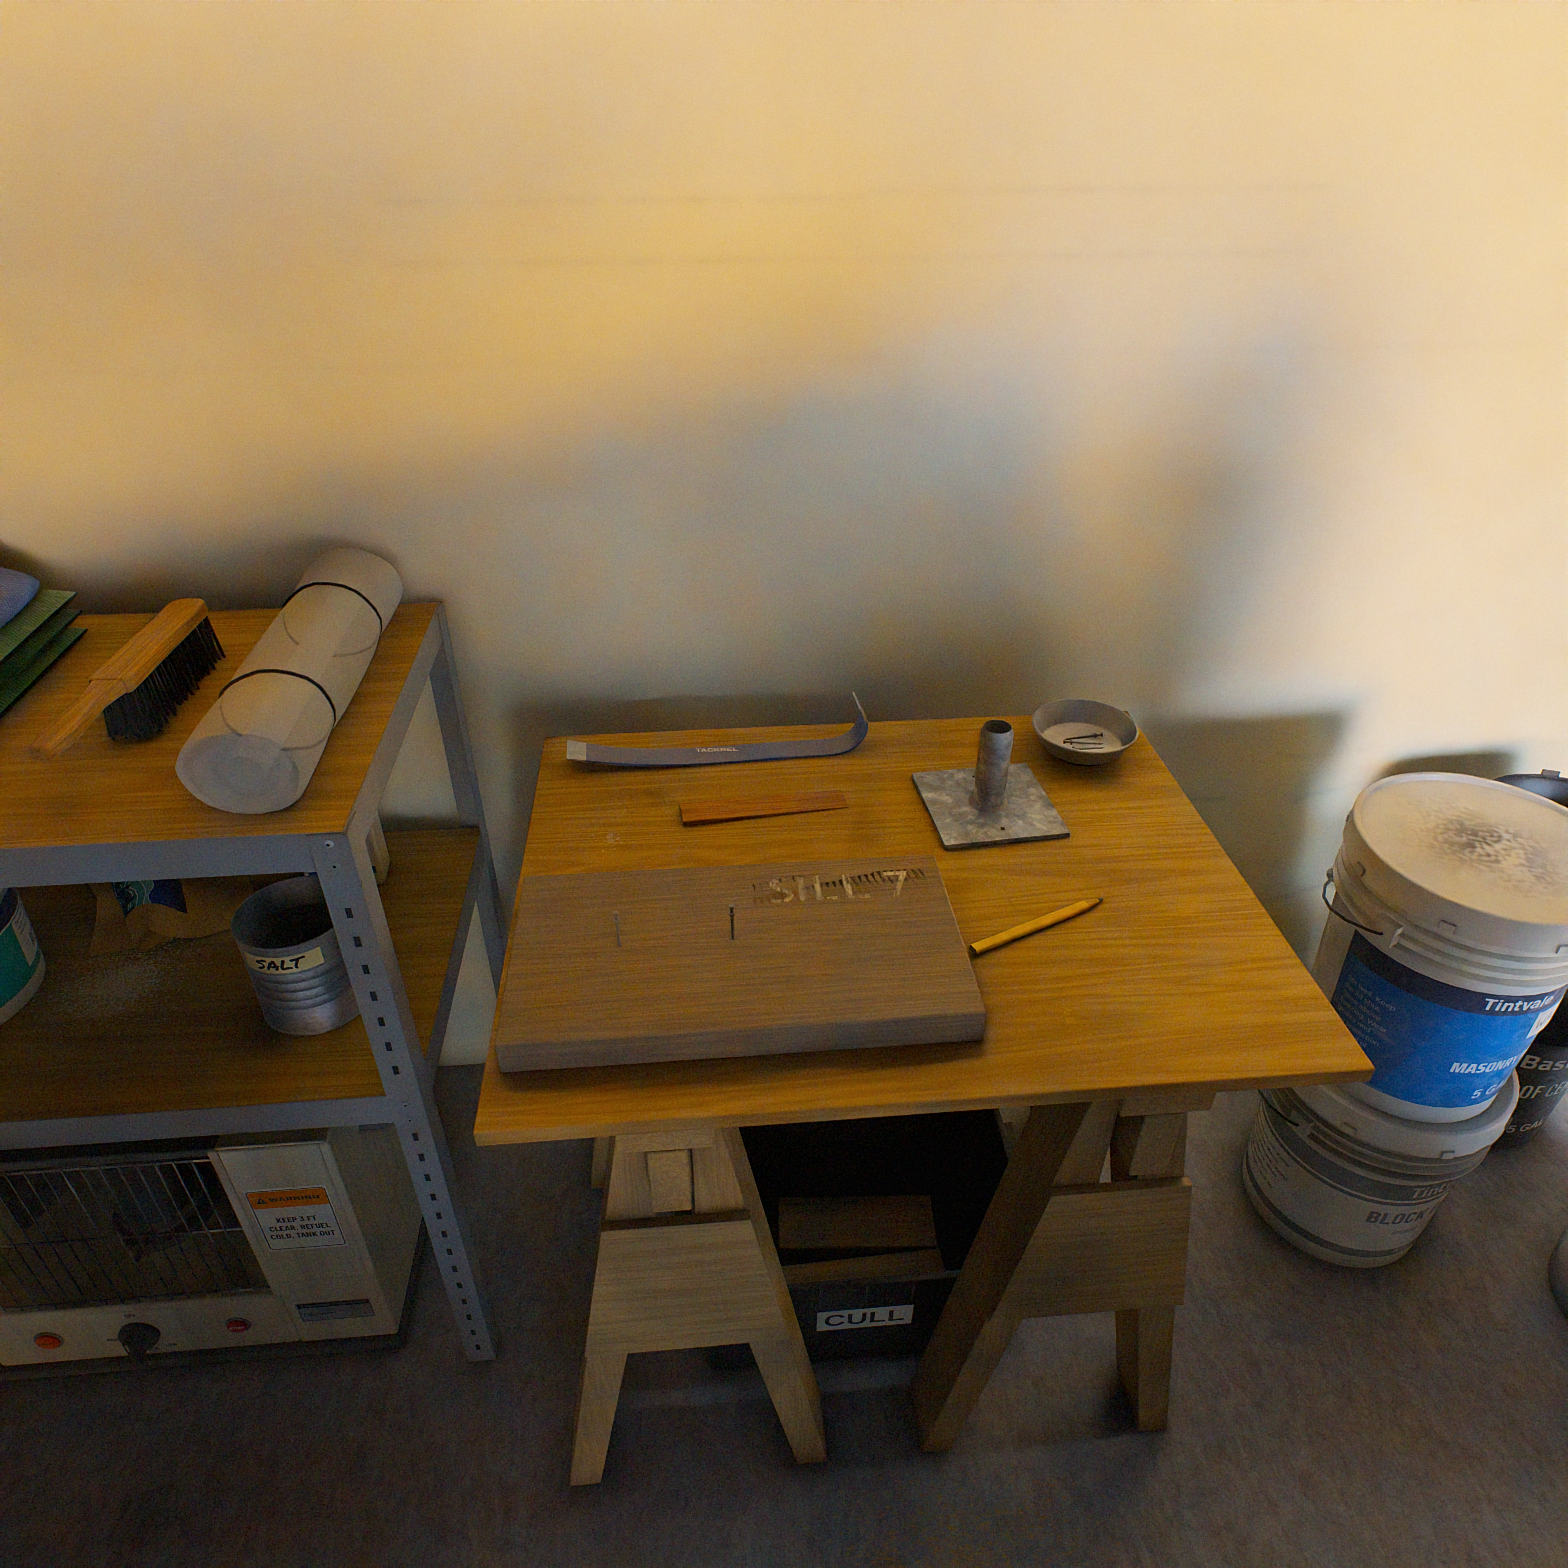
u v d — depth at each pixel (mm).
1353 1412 1470
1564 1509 1372
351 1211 1381
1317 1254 1653
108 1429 1451
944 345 1341
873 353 1339
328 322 1265
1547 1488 1393
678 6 1127
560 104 1166
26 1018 1314
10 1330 1457
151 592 1428
